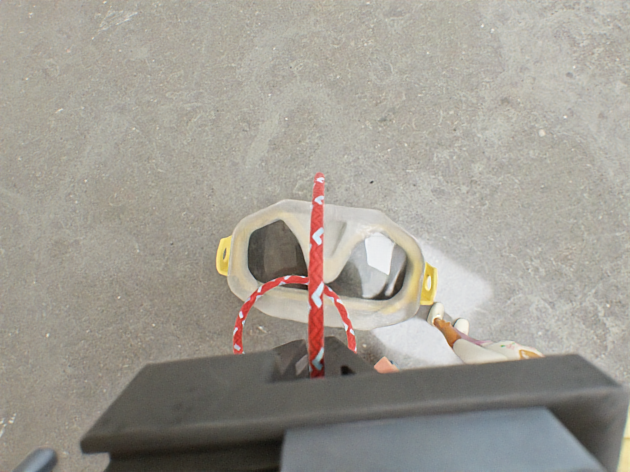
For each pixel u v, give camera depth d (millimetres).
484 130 220
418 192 219
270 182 229
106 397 220
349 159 226
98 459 216
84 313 229
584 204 209
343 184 224
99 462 216
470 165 218
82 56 255
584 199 209
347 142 227
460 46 229
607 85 217
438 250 213
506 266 208
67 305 231
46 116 251
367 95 230
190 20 250
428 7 234
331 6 241
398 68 231
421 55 230
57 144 247
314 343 87
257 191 229
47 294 233
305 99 234
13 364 229
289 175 228
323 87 234
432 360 205
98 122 246
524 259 208
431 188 218
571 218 208
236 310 220
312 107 233
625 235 204
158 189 236
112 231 235
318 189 121
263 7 246
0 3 267
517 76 223
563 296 203
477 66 226
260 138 233
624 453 75
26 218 242
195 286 224
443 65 228
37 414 223
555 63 221
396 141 224
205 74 243
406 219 217
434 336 207
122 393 51
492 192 215
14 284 236
